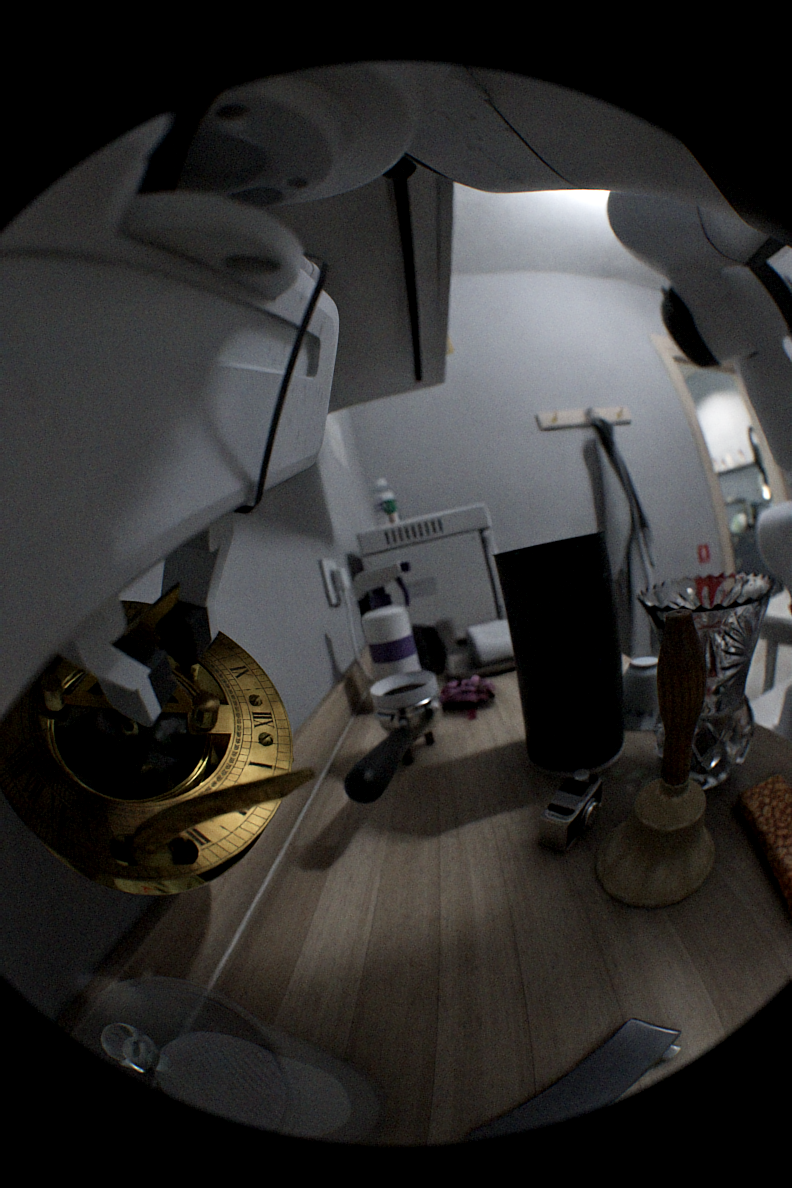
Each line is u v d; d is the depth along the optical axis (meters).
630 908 0.099
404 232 0.210
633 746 0.244
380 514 0.978
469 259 1.150
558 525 1.411
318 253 0.229
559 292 1.236
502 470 1.409
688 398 1.217
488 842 0.198
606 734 0.231
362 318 0.373
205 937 0.106
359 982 0.097
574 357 1.294
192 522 0.061
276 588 0.401
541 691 0.249
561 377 1.320
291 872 0.197
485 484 1.424
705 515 1.307
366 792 0.199
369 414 1.434
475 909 0.141
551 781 0.245
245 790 0.057
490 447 1.402
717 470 2.357
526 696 0.268
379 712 0.335
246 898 0.158
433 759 0.339
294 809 0.269
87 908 0.061
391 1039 0.057
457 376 1.374
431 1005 0.078
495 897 0.146
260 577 0.365
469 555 0.772
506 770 0.283
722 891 0.069
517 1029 0.051
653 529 1.358
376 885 0.178
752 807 0.098
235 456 0.070
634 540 1.244
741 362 0.184
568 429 1.352
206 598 0.091
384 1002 0.083
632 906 0.099
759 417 0.208
